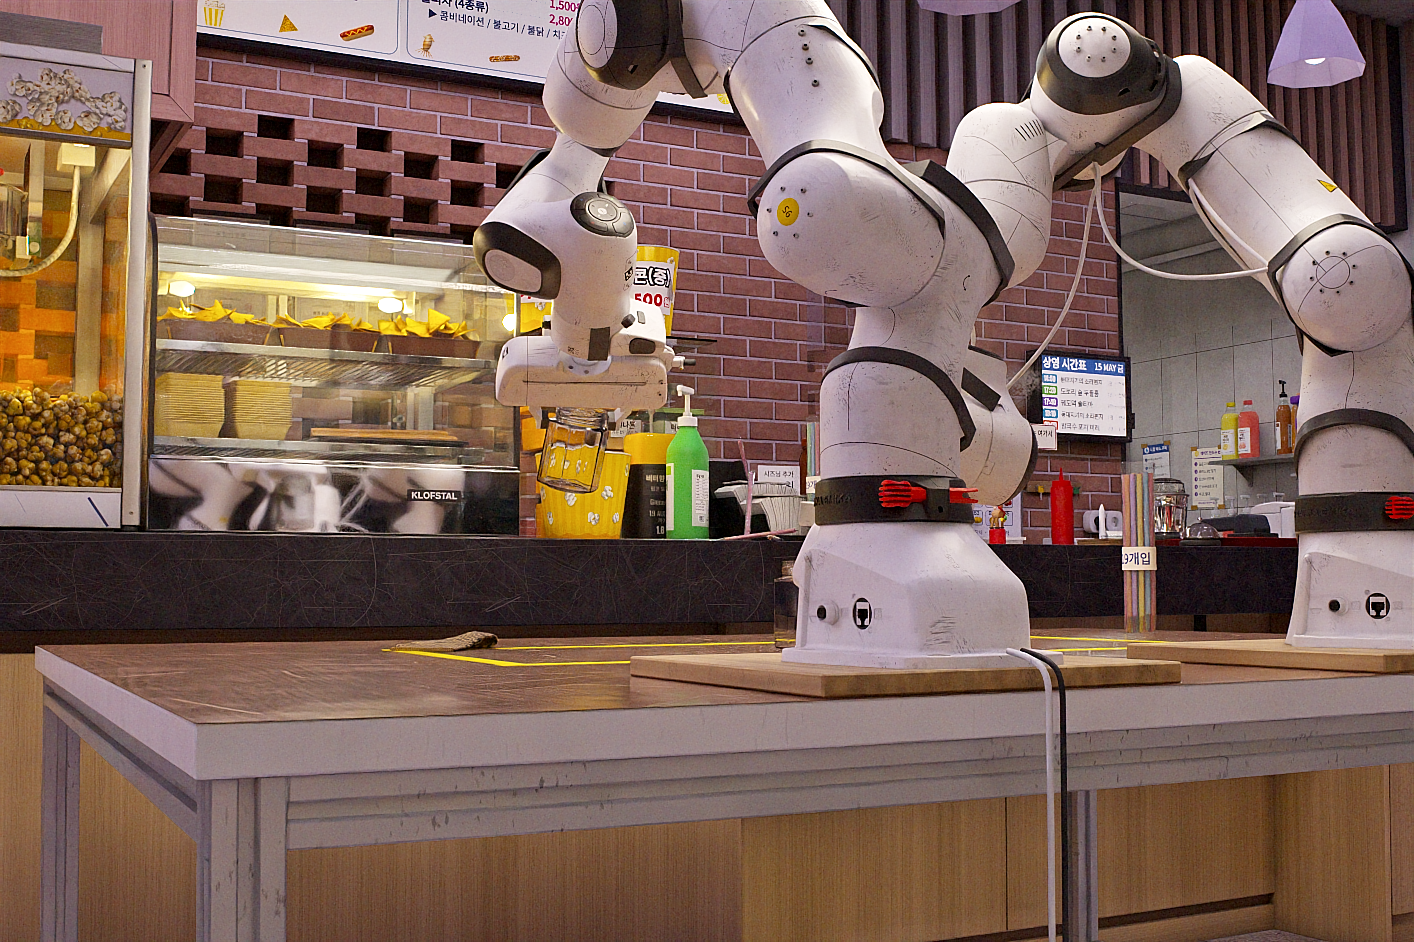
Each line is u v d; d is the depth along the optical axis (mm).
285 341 2585
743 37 1312
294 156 4630
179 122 3809
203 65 4520
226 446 2564
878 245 1183
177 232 2611
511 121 4963
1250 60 6540
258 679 1266
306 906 2365
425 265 2897
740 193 5338
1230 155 1523
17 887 2178
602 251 1691
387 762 897
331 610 2393
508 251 1712
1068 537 3853
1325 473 1468
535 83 4931
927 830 3287
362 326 2697
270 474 2461
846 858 3190
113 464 2328
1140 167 6151
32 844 2191
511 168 4996
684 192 5236
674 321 5188
